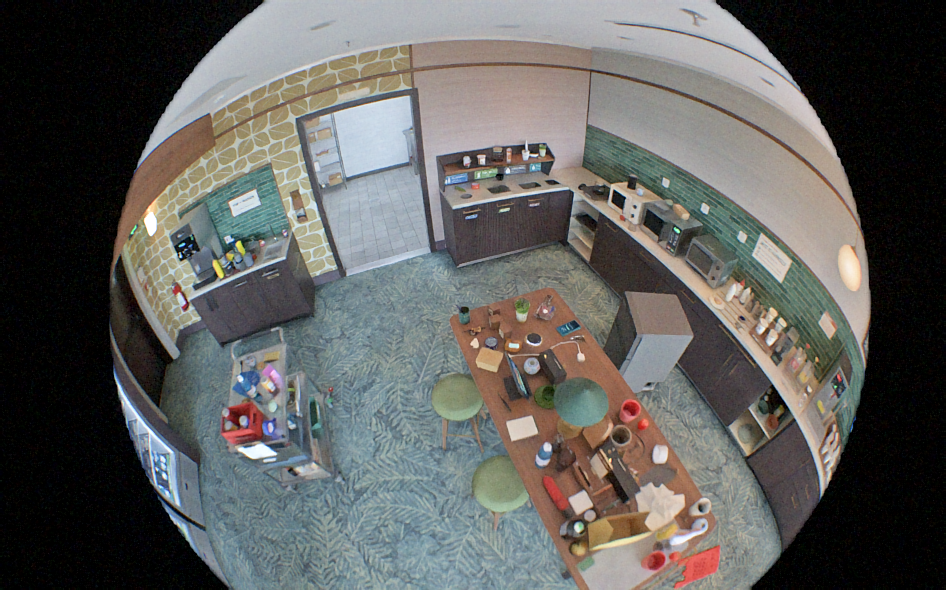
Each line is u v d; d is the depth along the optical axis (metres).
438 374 2.859
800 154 1.177
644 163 3.045
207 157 2.027
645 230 2.829
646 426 1.462
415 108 2.848
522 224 3.782
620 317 2.486
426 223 3.890
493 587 1.551
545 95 3.233
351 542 1.734
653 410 2.506
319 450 2.041
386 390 2.731
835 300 1.214
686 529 1.058
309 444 1.747
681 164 2.568
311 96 2.280
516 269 3.912
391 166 6.642
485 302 3.510
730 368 2.085
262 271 2.726
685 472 1.290
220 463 1.970
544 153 3.577
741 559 1.228
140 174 0.644
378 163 6.463
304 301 3.198
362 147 6.043
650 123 2.708
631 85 2.670
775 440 1.574
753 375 1.838
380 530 1.839
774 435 1.607
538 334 1.987
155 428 1.301
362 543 1.742
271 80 1.892
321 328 3.263
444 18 1.221
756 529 1.405
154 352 2.393
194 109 0.891
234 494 1.784
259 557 1.397
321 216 3.233
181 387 2.500
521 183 3.638
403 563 1.663
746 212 2.020
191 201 2.203
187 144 1.375
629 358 2.281
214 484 1.779
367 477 2.144
